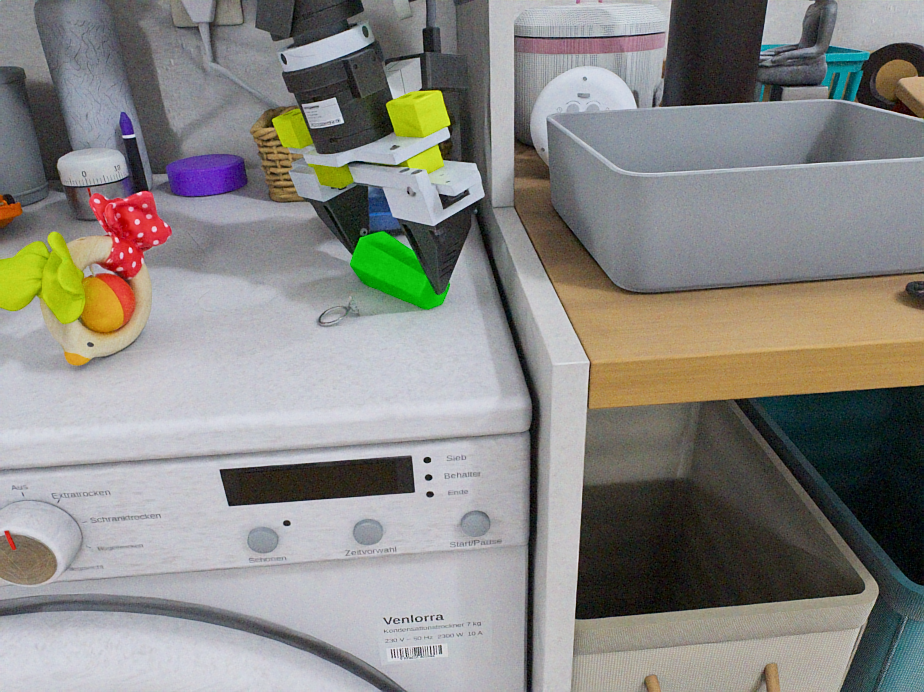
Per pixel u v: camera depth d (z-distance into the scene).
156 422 0.350
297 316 0.457
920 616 0.586
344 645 0.448
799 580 0.696
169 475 0.366
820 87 0.597
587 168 0.410
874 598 0.573
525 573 0.430
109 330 0.406
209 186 0.736
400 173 0.378
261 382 0.381
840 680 0.627
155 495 0.371
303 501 0.380
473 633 0.451
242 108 0.852
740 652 0.592
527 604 0.447
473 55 0.619
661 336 0.339
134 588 0.412
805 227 0.369
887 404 0.969
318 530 0.391
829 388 0.337
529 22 0.683
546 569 0.381
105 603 0.425
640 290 0.382
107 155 0.665
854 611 0.572
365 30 0.395
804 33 0.594
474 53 0.608
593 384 0.325
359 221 0.504
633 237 0.365
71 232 0.644
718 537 0.891
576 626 0.560
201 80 0.833
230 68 0.830
